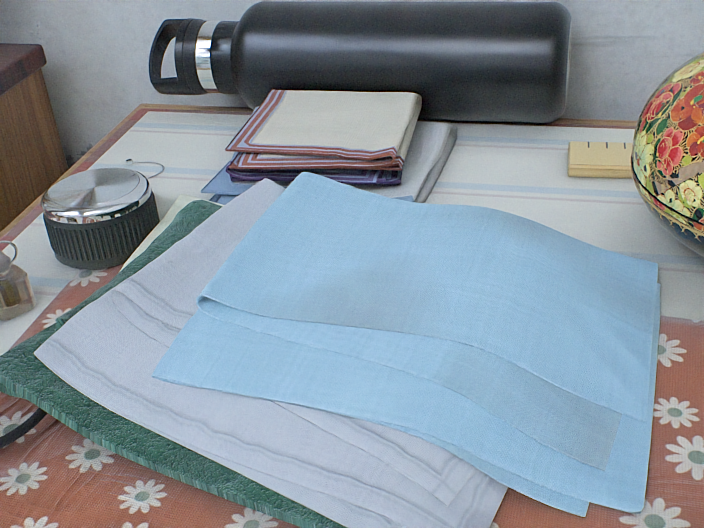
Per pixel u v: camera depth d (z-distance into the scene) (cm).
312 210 42.4
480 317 35.3
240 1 62.1
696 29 56.0
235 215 42.0
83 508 32.0
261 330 35.6
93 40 66.4
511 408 32.5
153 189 52.5
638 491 30.7
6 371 35.2
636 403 34.0
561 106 54.2
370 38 54.6
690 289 40.7
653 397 34.6
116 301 37.5
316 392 32.8
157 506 31.8
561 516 30.2
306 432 32.1
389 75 54.6
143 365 35.5
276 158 48.6
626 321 37.5
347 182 48.0
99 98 69.0
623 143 51.7
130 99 68.4
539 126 56.2
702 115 36.5
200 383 34.0
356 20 55.2
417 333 34.5
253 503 30.6
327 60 55.3
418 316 35.4
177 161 55.5
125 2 64.2
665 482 31.2
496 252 38.7
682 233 38.1
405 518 29.2
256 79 56.8
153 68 60.9
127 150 57.3
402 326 34.9
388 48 54.3
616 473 31.4
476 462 31.0
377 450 31.0
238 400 33.6
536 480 30.9
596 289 38.6
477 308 35.8
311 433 32.1
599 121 58.5
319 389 32.9
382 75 54.7
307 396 32.7
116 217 44.2
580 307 37.3
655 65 57.8
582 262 40.0
